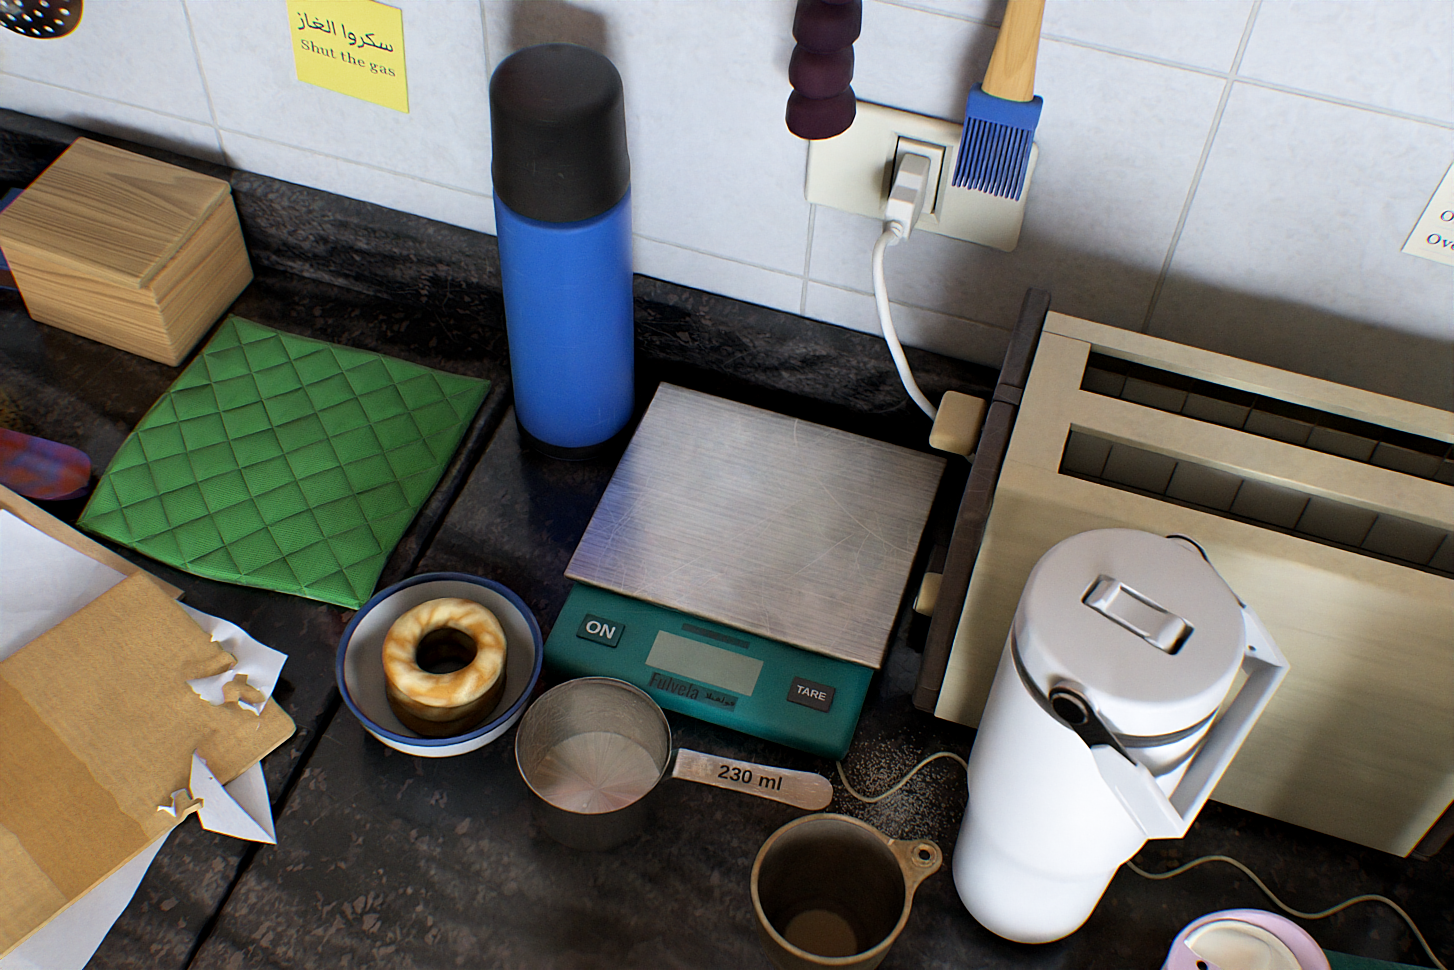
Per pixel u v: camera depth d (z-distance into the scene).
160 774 0.836
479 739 0.816
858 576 0.907
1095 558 0.642
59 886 0.796
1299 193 0.802
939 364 0.959
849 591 0.900
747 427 0.975
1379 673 0.727
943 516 0.971
